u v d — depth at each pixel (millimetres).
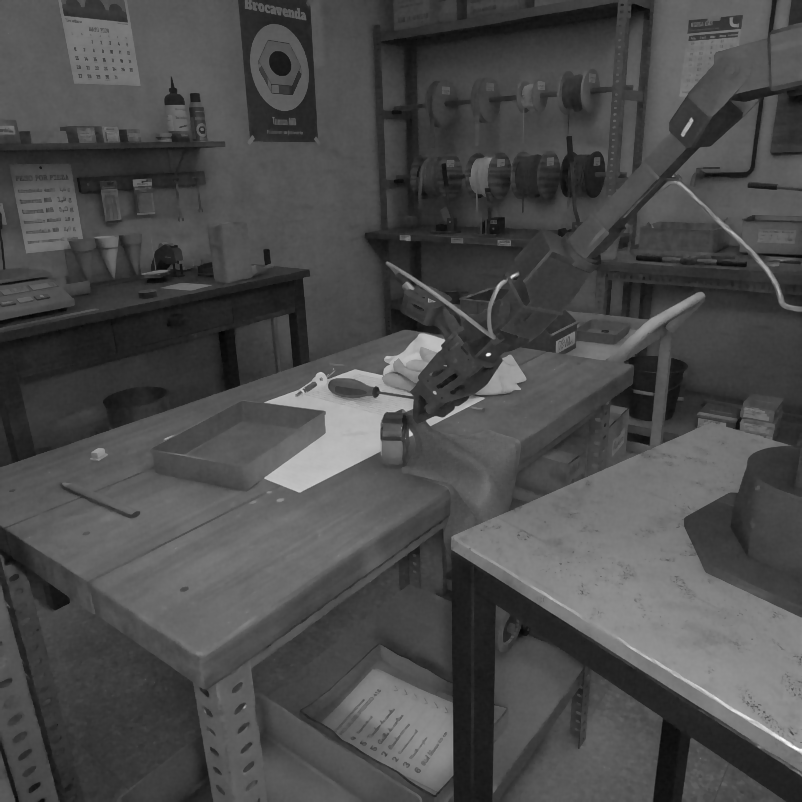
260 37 2956
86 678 1845
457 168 3631
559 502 753
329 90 3321
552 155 3246
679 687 502
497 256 3741
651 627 552
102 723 1694
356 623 2022
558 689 1449
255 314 2543
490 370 850
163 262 2656
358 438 1005
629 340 1381
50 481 906
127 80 2537
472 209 3753
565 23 3163
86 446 1014
